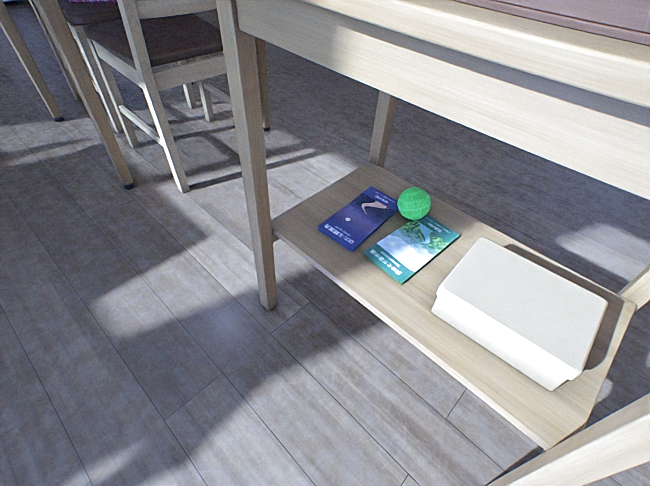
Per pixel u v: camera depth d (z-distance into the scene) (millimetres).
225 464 751
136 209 1275
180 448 768
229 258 1138
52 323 955
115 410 814
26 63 1471
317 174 1477
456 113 342
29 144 1515
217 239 1193
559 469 480
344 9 328
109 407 818
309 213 857
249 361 905
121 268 1090
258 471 745
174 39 1200
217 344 933
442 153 1636
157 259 1121
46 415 803
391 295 701
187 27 1290
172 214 1266
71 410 811
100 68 1316
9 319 958
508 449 799
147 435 782
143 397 835
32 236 1163
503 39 253
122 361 892
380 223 834
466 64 314
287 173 1471
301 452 772
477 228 849
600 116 268
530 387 589
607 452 410
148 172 1427
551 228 1313
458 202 1393
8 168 1397
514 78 294
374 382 884
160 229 1212
